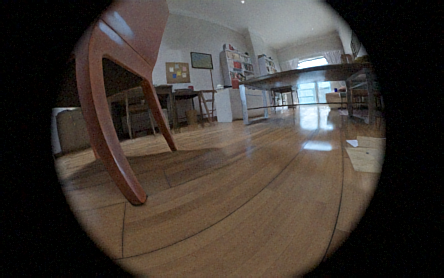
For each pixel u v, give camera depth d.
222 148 0.515
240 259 0.079
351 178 0.130
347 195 0.102
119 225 0.115
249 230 0.121
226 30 3.147
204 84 2.871
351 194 0.098
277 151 0.378
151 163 0.422
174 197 0.213
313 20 2.124
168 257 0.081
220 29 3.005
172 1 1.679
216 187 0.240
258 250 0.087
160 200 0.202
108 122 0.168
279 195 0.176
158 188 0.247
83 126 1.086
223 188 0.233
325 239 0.062
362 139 0.244
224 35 3.116
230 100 1.588
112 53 0.196
